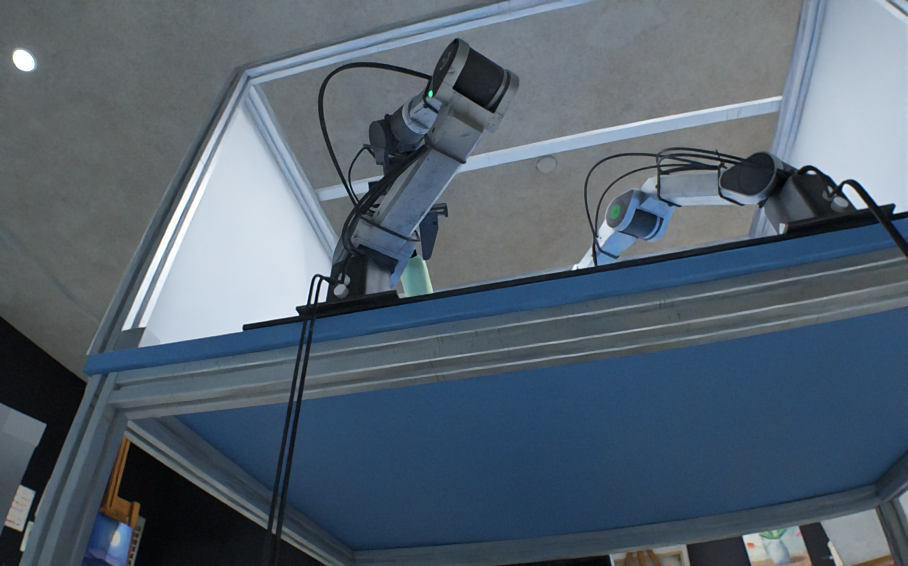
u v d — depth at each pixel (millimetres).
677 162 2605
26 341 3740
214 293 985
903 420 797
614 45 2159
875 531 1615
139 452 4666
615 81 2283
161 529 4661
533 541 1186
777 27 2067
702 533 1099
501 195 2766
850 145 1072
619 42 2149
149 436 679
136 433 686
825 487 1029
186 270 911
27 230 2929
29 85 2245
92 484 569
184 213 877
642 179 2688
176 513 4737
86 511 547
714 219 2893
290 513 1004
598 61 2214
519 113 2406
